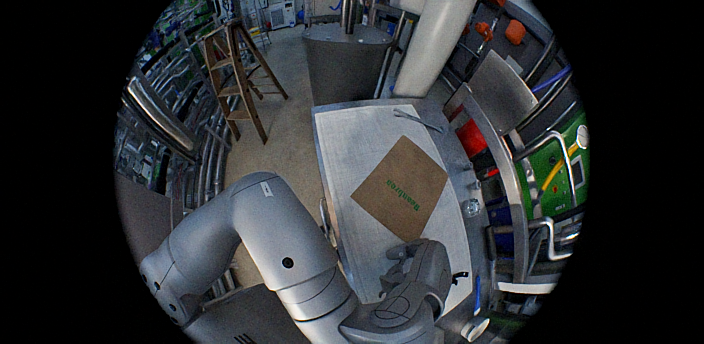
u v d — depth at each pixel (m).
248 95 0.856
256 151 1.219
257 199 0.086
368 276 0.196
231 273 0.668
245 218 0.076
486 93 0.251
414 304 0.054
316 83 0.502
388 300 0.068
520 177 0.750
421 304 0.053
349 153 0.295
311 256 0.075
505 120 0.212
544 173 0.388
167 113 0.320
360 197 0.257
